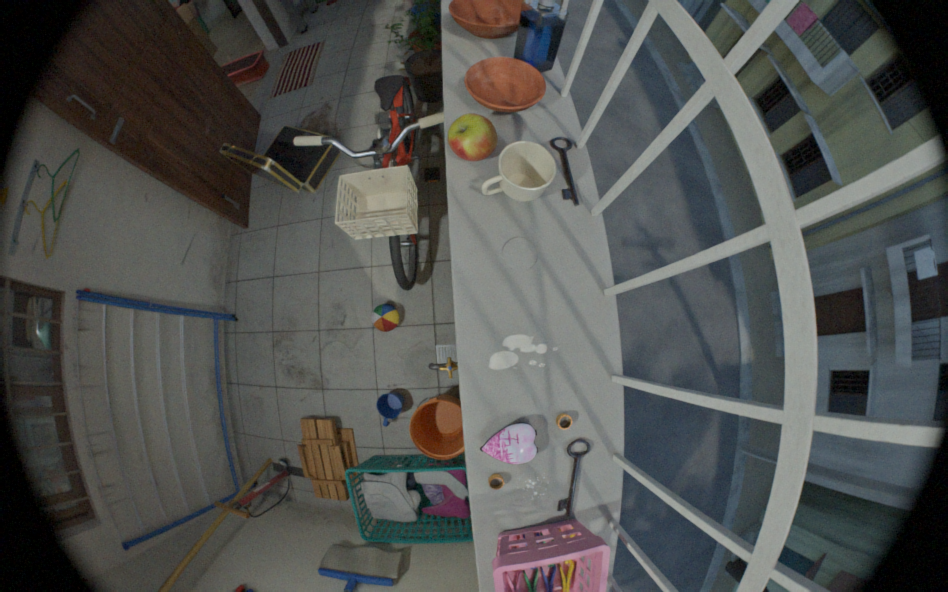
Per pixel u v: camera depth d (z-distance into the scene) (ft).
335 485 3.818
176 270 3.313
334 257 4.719
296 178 4.525
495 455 1.166
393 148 2.627
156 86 1.922
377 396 4.394
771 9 0.201
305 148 4.623
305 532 3.186
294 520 3.449
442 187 4.925
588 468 1.231
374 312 4.225
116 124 1.391
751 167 0.436
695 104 0.571
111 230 1.898
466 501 3.800
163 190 2.869
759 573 0.254
